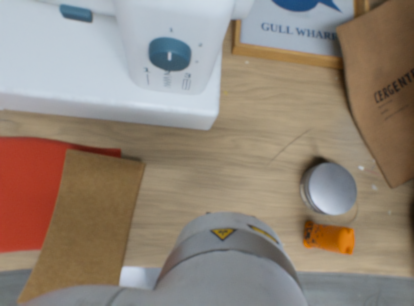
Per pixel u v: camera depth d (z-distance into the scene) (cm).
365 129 51.6
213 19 22.8
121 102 36.9
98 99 36.5
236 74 50.2
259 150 48.0
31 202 40.1
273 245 14.8
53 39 37.0
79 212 38.7
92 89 36.5
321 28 54.9
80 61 37.0
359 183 50.0
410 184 51.7
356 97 51.1
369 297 128.2
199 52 27.4
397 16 54.7
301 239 46.0
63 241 37.6
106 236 39.1
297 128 50.1
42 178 41.0
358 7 56.6
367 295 128.2
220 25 23.8
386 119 53.1
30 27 36.8
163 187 43.8
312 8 55.0
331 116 51.8
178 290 10.9
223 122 47.8
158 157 44.6
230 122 48.1
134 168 41.8
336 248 37.3
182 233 19.1
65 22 37.7
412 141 51.2
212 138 46.9
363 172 50.6
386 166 51.1
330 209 44.2
